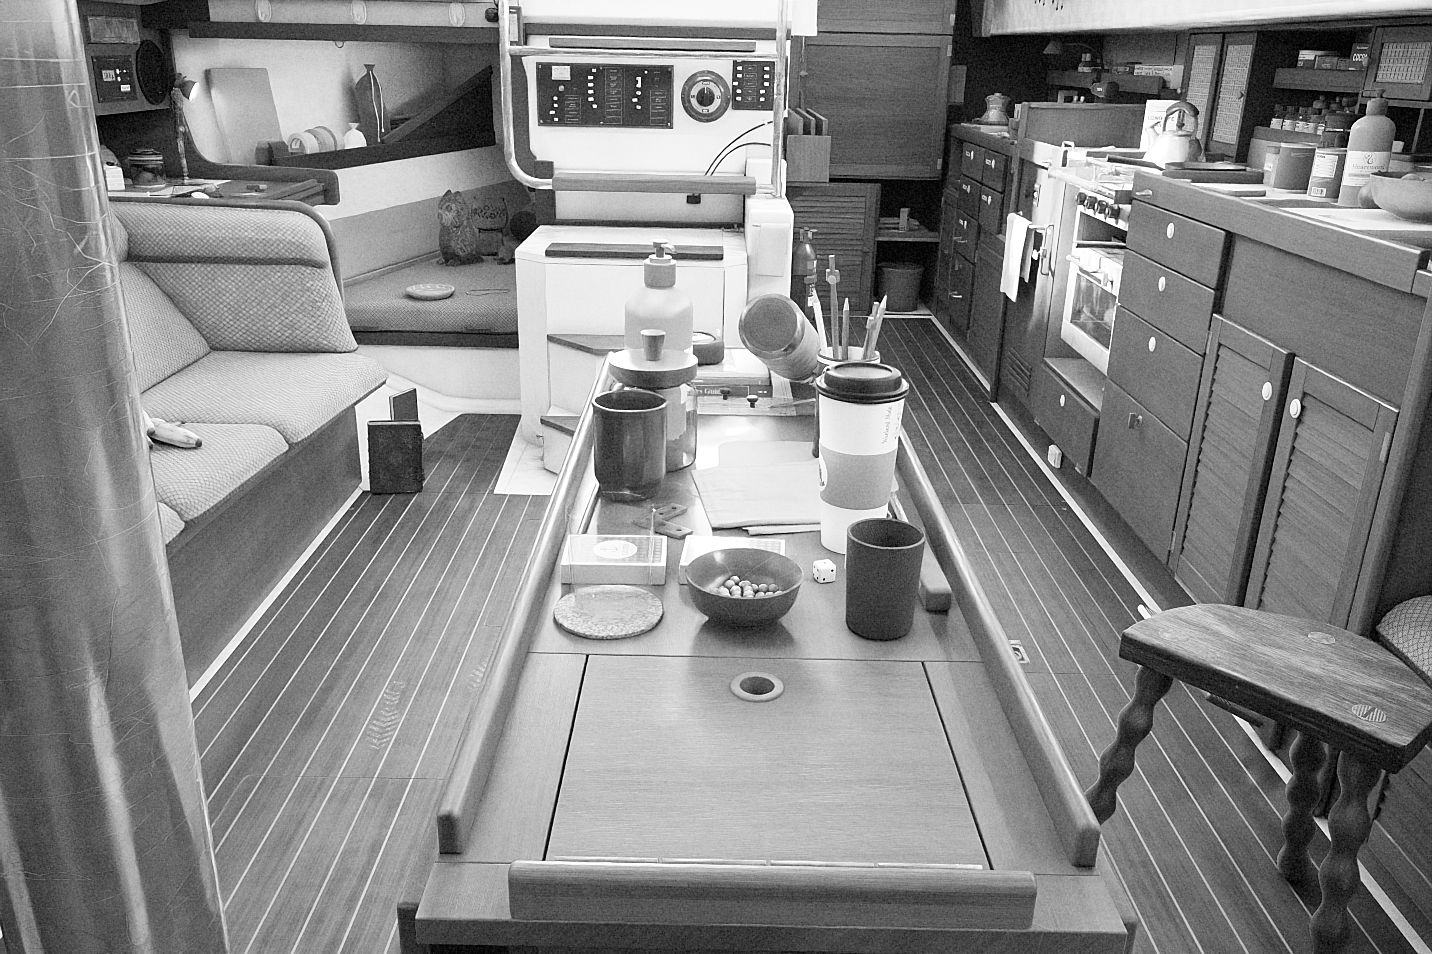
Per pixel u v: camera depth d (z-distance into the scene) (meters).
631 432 1.124
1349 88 2.861
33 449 0.350
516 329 3.809
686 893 0.595
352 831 1.804
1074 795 0.664
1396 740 1.299
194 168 3.979
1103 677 2.302
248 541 2.447
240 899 1.656
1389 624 1.734
